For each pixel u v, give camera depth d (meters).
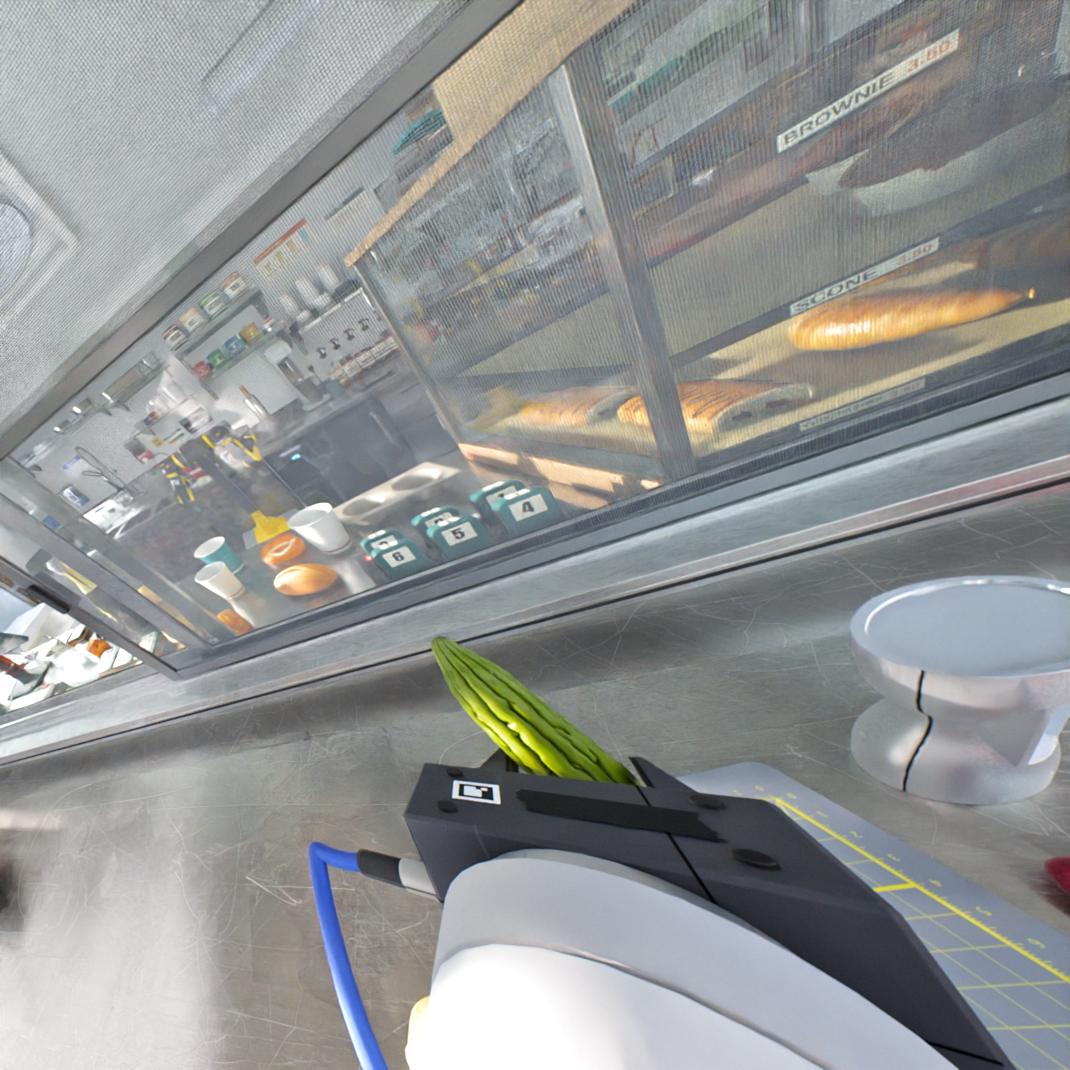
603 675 0.297
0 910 0.424
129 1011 0.277
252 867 0.309
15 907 0.415
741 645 0.265
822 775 0.190
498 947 0.073
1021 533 0.233
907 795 0.173
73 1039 0.283
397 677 0.401
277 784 0.356
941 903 0.150
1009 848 0.152
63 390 0.268
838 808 0.179
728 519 0.268
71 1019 0.294
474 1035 0.061
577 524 0.299
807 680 0.219
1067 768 0.158
